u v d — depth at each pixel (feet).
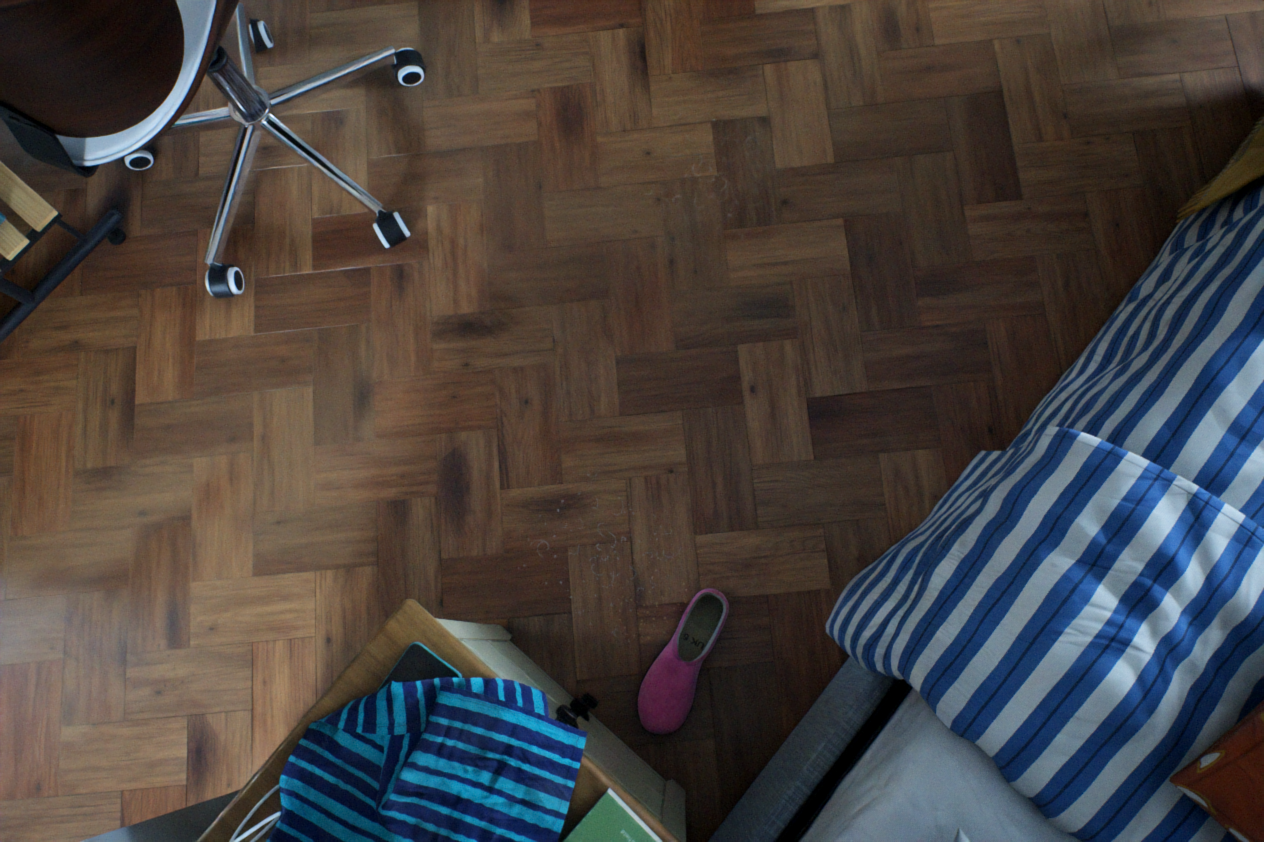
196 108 6.230
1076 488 3.333
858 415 5.564
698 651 5.265
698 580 5.395
